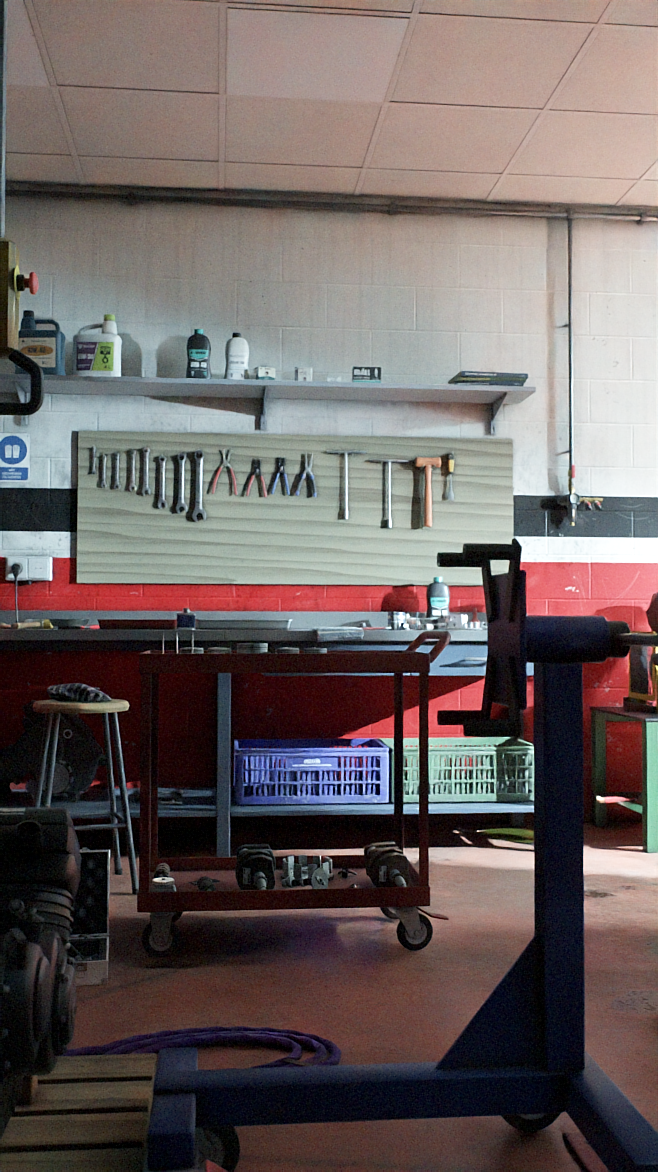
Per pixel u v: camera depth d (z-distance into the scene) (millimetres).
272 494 4951
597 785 4973
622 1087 2133
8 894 1683
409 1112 1633
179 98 4128
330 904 2966
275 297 4999
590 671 5080
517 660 1616
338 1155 1855
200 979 2783
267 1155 1854
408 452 5017
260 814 4249
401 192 5011
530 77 3964
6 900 1674
